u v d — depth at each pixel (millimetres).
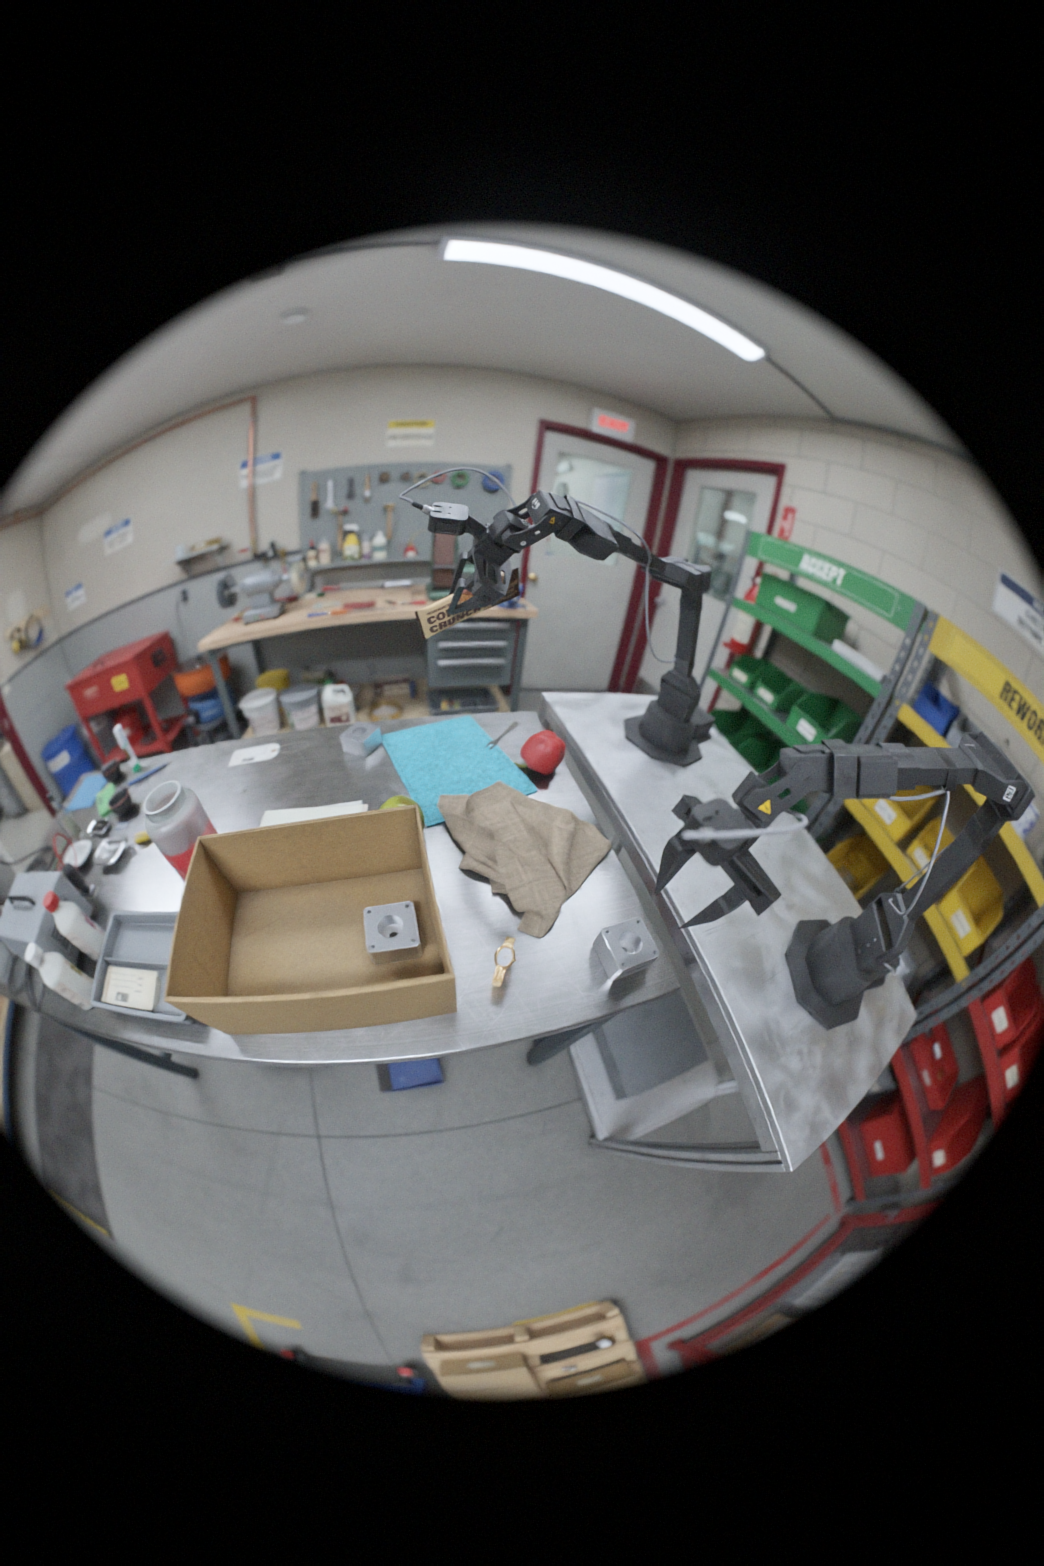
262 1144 679
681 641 643
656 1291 326
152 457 717
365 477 1452
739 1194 588
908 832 724
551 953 450
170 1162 464
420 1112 892
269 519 1464
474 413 1286
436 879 518
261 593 1412
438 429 1336
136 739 1775
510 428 1398
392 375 967
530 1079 1009
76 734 1388
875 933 313
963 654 338
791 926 473
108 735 1710
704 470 1458
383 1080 953
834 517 792
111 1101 507
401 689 2334
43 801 1226
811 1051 314
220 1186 489
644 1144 574
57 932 245
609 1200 670
